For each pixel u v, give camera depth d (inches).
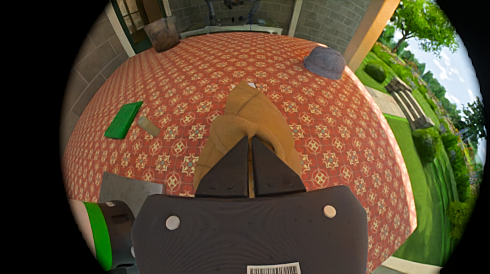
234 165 2.90
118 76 11.79
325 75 15.77
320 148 9.82
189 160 7.66
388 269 8.50
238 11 54.81
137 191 5.04
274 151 5.30
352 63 25.61
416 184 46.44
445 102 1750.22
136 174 5.95
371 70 113.50
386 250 5.33
